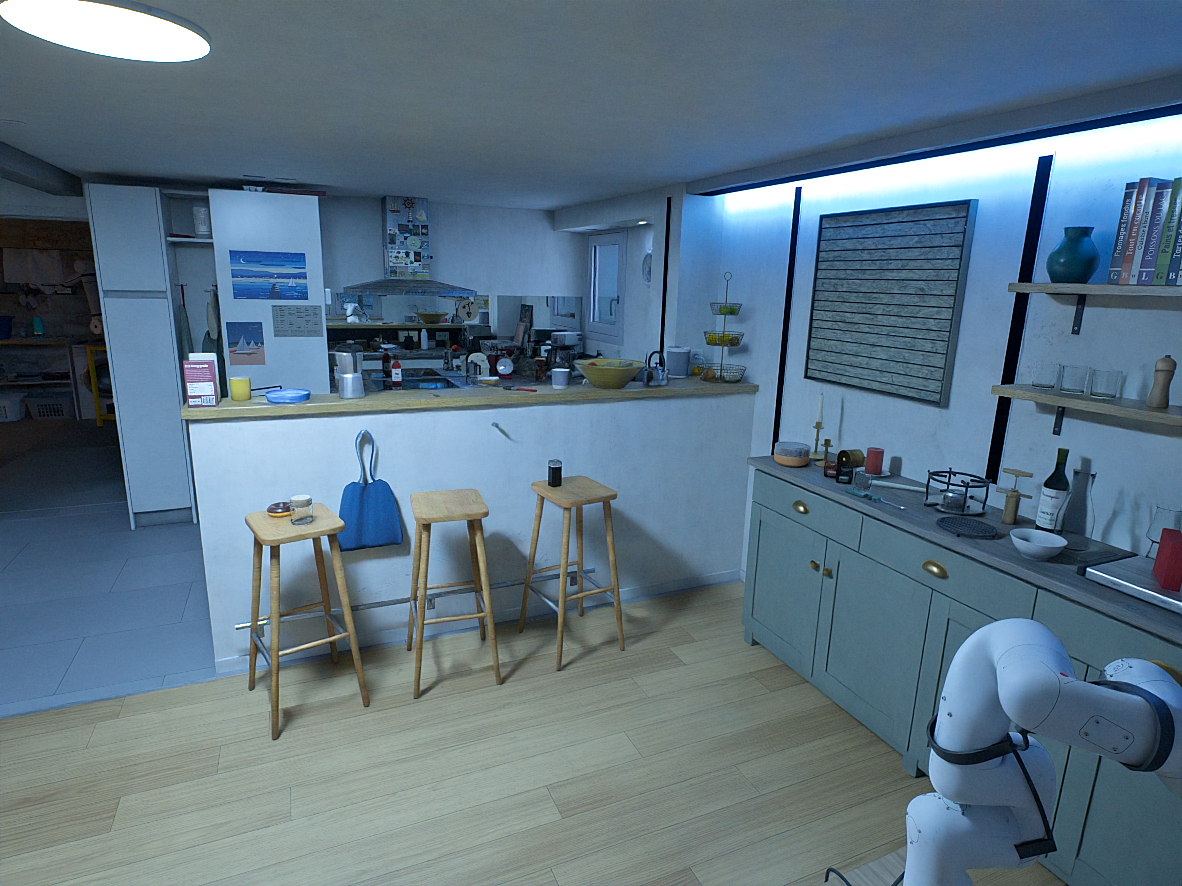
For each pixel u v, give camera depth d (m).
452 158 3.265
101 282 4.177
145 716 2.659
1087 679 1.854
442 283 5.072
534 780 2.379
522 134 2.673
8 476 5.604
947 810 0.965
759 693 2.922
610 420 3.475
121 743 2.505
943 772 0.940
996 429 2.508
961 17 1.404
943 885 0.959
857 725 2.727
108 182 4.420
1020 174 2.367
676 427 3.647
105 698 2.762
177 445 4.534
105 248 4.142
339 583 2.632
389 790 2.314
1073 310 2.238
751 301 3.785
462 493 2.992
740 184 3.417
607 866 2.038
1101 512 2.203
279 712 2.706
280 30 1.593
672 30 1.523
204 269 4.742
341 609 3.032
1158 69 1.693
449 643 3.249
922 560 2.322
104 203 4.091
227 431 2.771
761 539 3.145
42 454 6.280
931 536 2.253
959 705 0.911
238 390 2.867
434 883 1.965
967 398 2.613
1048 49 1.575
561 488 3.103
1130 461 2.116
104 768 2.378
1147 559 1.950
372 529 3.033
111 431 7.227
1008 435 2.472
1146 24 1.414
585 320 5.893
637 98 2.098
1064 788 1.932
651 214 4.176
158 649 3.128
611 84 1.956
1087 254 2.067
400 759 2.463
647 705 2.817
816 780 2.417
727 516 3.923
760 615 3.192
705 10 1.406
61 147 3.267
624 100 2.126
